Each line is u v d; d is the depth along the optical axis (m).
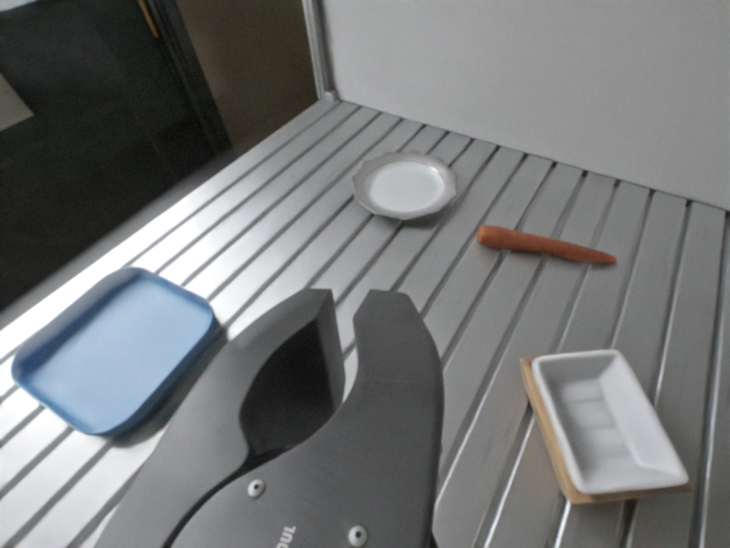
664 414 0.352
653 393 0.371
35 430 0.369
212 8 0.836
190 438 0.086
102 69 0.708
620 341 0.399
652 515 0.304
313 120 0.706
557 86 0.519
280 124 1.161
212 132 0.952
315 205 0.556
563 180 0.566
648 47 0.438
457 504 0.315
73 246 0.800
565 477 0.291
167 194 0.938
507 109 0.580
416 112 0.673
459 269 0.469
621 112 0.499
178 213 0.559
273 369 0.111
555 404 0.316
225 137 0.983
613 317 0.431
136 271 0.470
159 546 0.069
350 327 0.425
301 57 1.121
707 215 0.508
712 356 0.395
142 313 0.448
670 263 0.460
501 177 0.577
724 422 0.345
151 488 0.078
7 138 0.633
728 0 0.380
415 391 0.094
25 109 0.635
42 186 0.709
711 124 0.456
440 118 0.655
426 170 0.583
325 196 0.568
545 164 0.592
